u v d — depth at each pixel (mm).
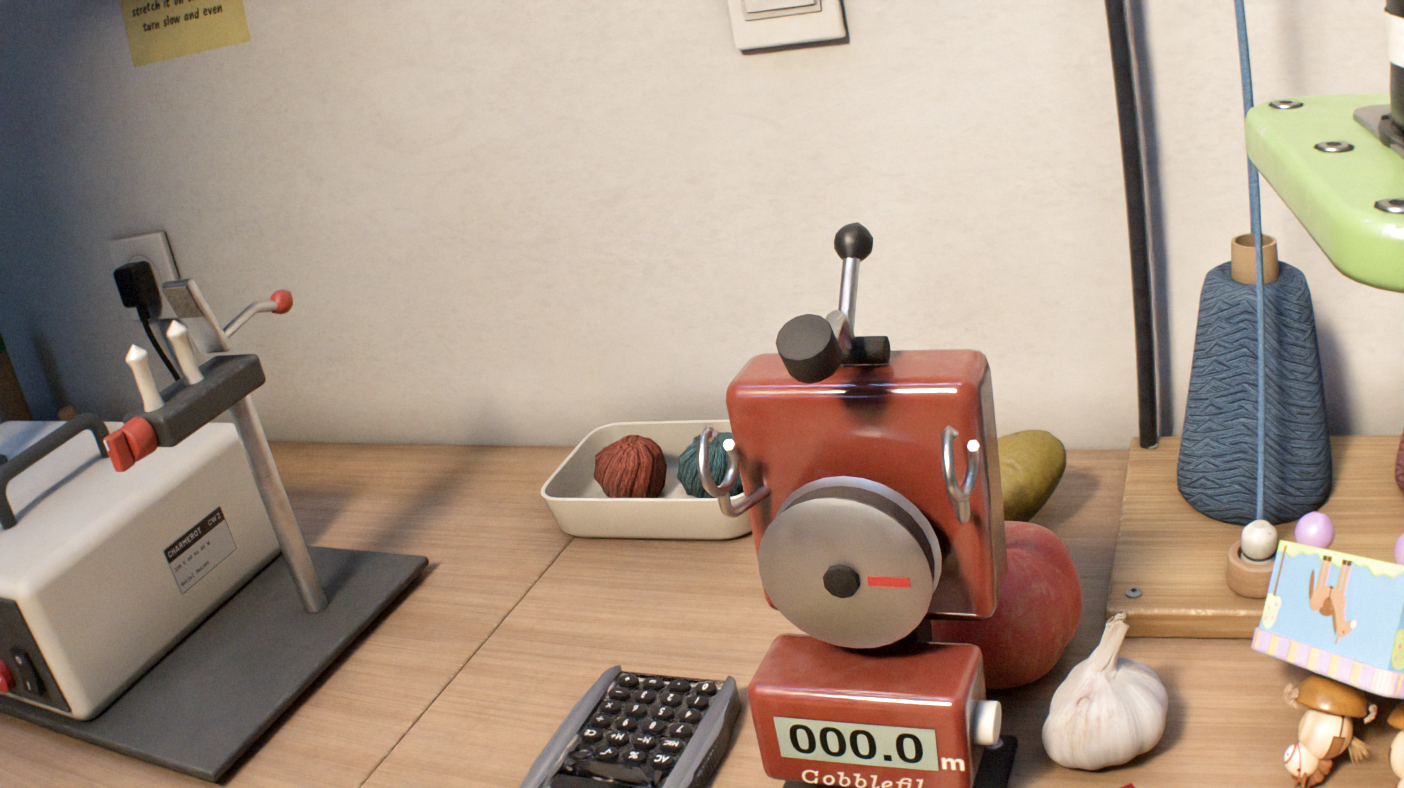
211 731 625
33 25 963
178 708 651
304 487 948
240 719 632
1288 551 472
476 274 891
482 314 905
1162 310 703
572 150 812
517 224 857
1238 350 578
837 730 456
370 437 1012
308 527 878
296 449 1028
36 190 1057
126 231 1026
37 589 616
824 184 754
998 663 530
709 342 840
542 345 897
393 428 997
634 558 749
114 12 917
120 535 676
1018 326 746
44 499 718
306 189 919
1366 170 117
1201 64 627
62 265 1088
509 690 642
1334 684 432
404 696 653
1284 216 646
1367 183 113
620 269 841
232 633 723
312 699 665
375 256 921
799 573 445
